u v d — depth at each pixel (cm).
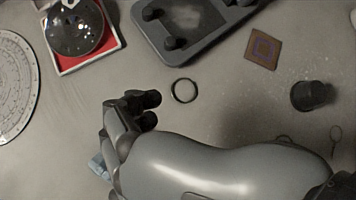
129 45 33.4
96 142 31.0
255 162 10.6
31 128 30.0
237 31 35.9
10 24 31.3
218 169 11.3
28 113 29.8
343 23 39.4
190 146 12.5
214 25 33.3
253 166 10.5
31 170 29.1
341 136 35.8
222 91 34.2
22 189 28.5
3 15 31.3
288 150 10.7
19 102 29.8
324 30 38.4
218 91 34.2
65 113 30.9
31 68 30.7
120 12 33.9
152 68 33.4
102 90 32.1
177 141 12.8
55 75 31.4
